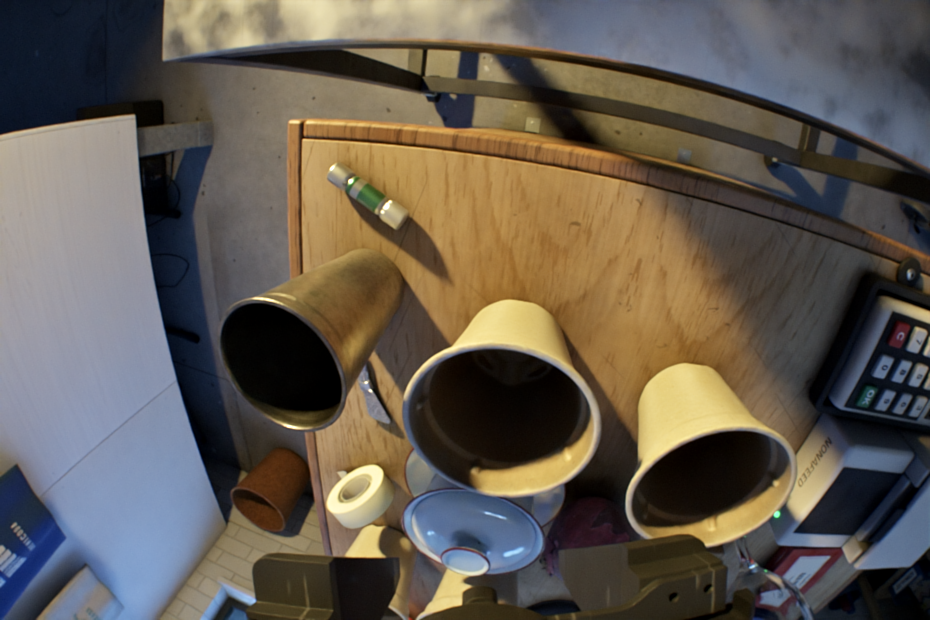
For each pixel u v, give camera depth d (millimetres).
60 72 1223
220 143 1216
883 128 177
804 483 229
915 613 1120
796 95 191
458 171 229
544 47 222
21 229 638
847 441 197
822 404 214
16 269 643
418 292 267
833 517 213
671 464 247
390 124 228
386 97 1052
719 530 199
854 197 834
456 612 91
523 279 247
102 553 938
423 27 231
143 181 1205
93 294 880
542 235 233
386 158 235
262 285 1415
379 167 238
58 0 1070
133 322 1038
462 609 92
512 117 1007
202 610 1268
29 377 708
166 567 1238
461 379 256
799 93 190
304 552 1615
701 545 113
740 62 194
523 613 90
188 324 1601
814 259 196
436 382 223
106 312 933
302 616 110
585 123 970
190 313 1570
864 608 1256
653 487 228
